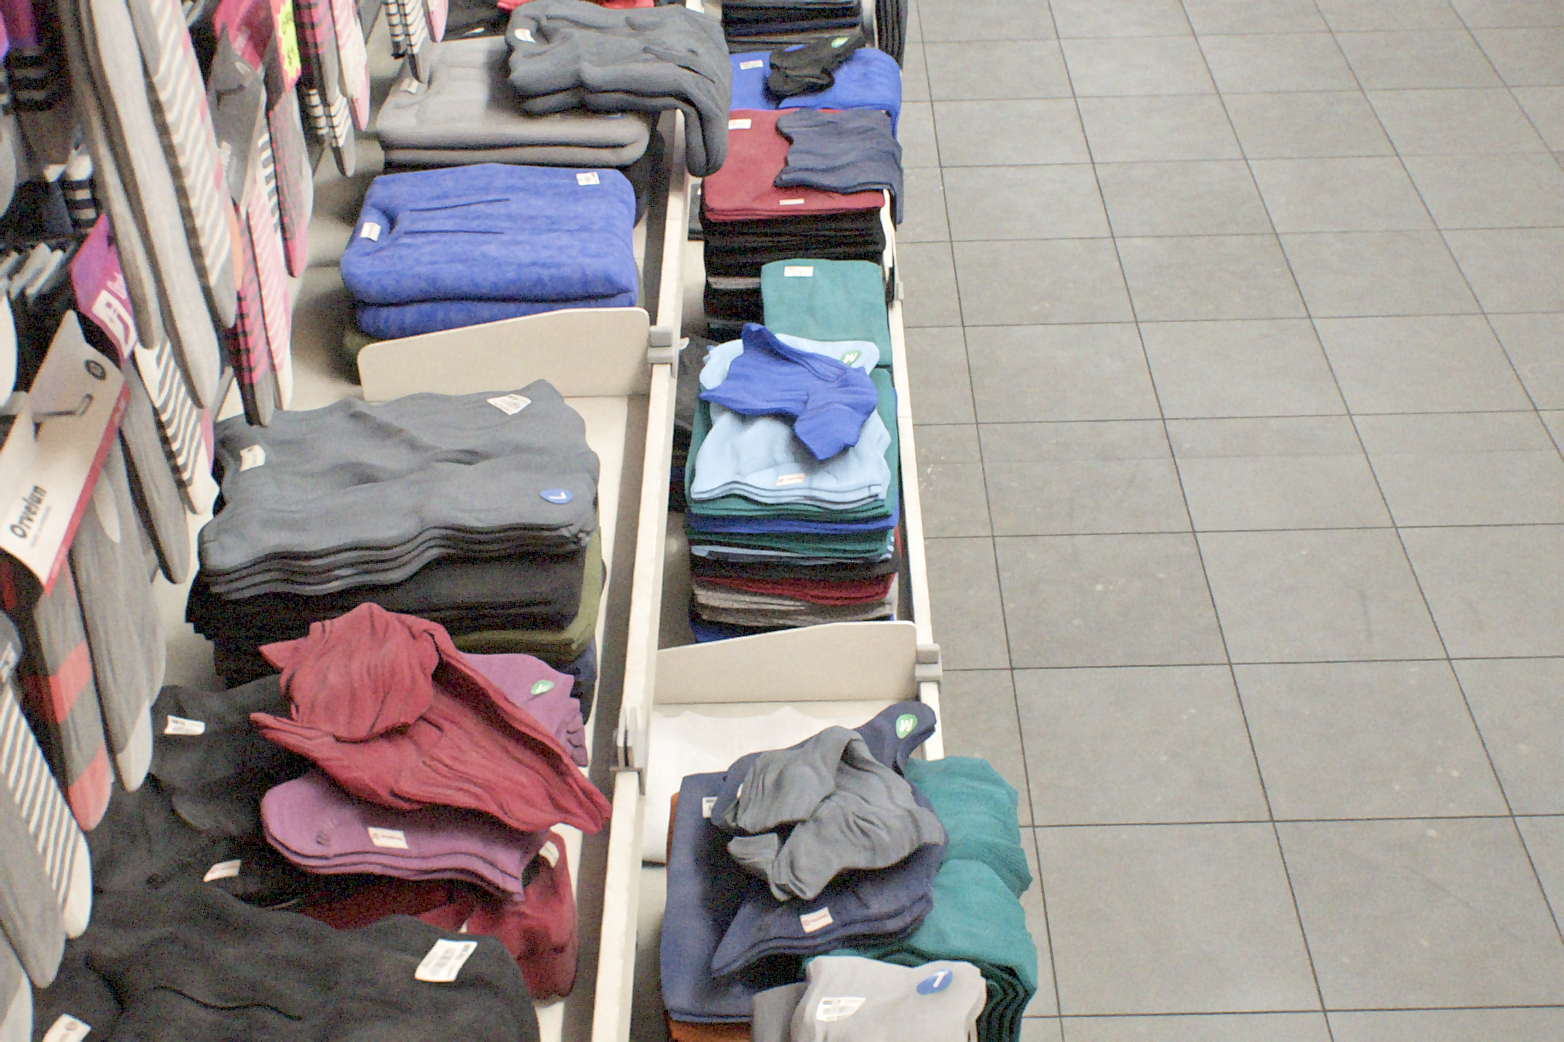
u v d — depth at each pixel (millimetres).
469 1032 1271
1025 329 3456
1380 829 2493
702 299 2917
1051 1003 2292
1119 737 2639
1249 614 2831
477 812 1489
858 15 3423
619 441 2131
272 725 1478
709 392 2200
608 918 1528
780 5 3388
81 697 1282
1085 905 2408
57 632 1244
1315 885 2422
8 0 1298
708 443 2157
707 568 2159
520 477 1718
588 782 1483
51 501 1222
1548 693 2681
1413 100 4123
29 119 1346
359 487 1712
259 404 1647
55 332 1419
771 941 1671
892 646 2169
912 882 1668
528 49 2436
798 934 1665
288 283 2421
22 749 1178
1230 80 4224
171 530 1505
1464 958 2325
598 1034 1441
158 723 1596
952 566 2938
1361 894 2408
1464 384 3280
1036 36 4433
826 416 2132
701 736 2163
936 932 1670
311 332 2328
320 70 1541
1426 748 2604
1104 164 3936
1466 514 3001
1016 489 3085
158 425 1483
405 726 1499
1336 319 3452
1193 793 2553
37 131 1352
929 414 3256
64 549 1227
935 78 4274
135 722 1355
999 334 3445
